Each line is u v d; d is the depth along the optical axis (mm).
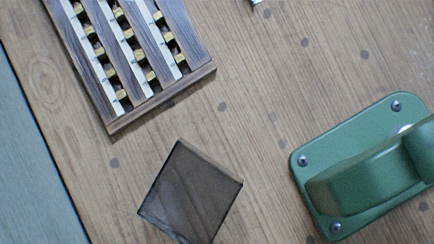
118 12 680
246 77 701
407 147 487
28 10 711
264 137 694
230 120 697
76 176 692
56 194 653
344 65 701
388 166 501
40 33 708
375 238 683
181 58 675
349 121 677
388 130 676
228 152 693
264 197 688
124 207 688
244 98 699
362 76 700
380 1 708
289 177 690
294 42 704
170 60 686
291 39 705
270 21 707
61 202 658
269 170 691
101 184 691
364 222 667
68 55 705
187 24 690
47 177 649
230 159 692
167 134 696
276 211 686
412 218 684
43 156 673
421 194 687
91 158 694
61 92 701
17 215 500
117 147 695
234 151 693
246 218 686
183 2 710
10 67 714
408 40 703
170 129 696
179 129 696
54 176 680
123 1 693
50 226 577
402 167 501
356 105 697
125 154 694
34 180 595
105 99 683
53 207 618
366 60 702
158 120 697
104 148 695
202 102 699
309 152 674
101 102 683
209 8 709
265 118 696
